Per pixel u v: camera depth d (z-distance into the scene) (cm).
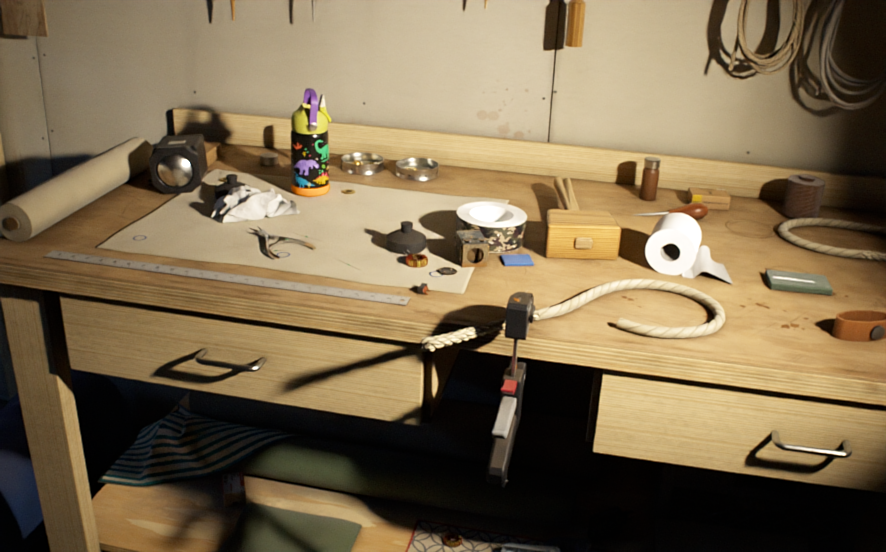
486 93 192.2
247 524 179.7
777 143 183.2
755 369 122.8
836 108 178.0
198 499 188.2
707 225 170.6
